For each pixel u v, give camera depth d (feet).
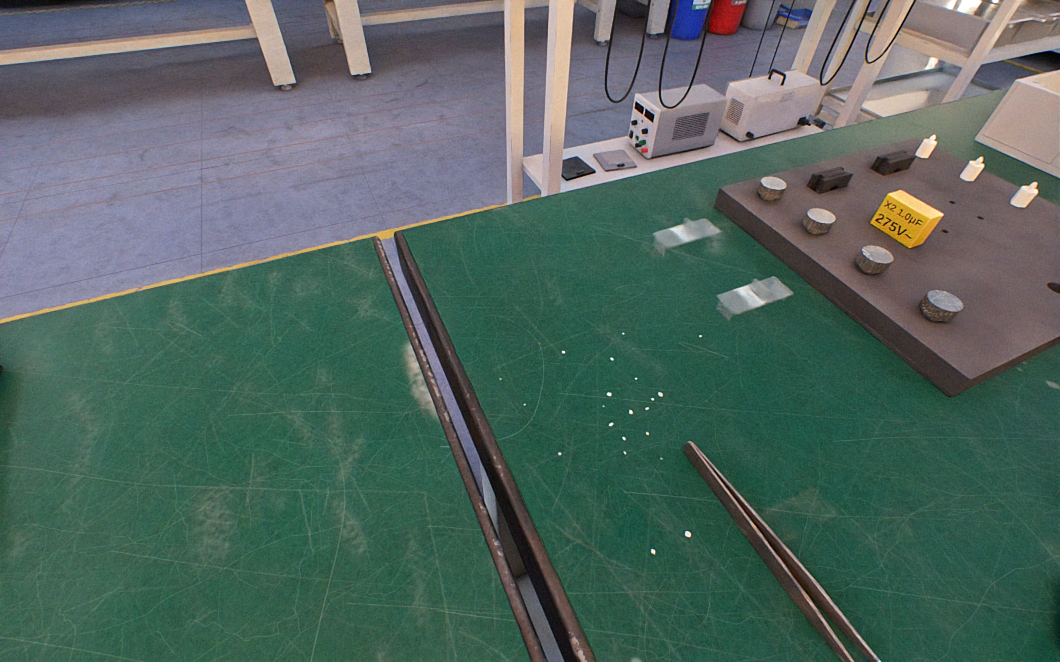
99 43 7.450
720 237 1.197
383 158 6.533
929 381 0.905
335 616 0.630
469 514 0.723
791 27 10.655
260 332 0.960
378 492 0.743
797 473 0.776
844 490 0.758
